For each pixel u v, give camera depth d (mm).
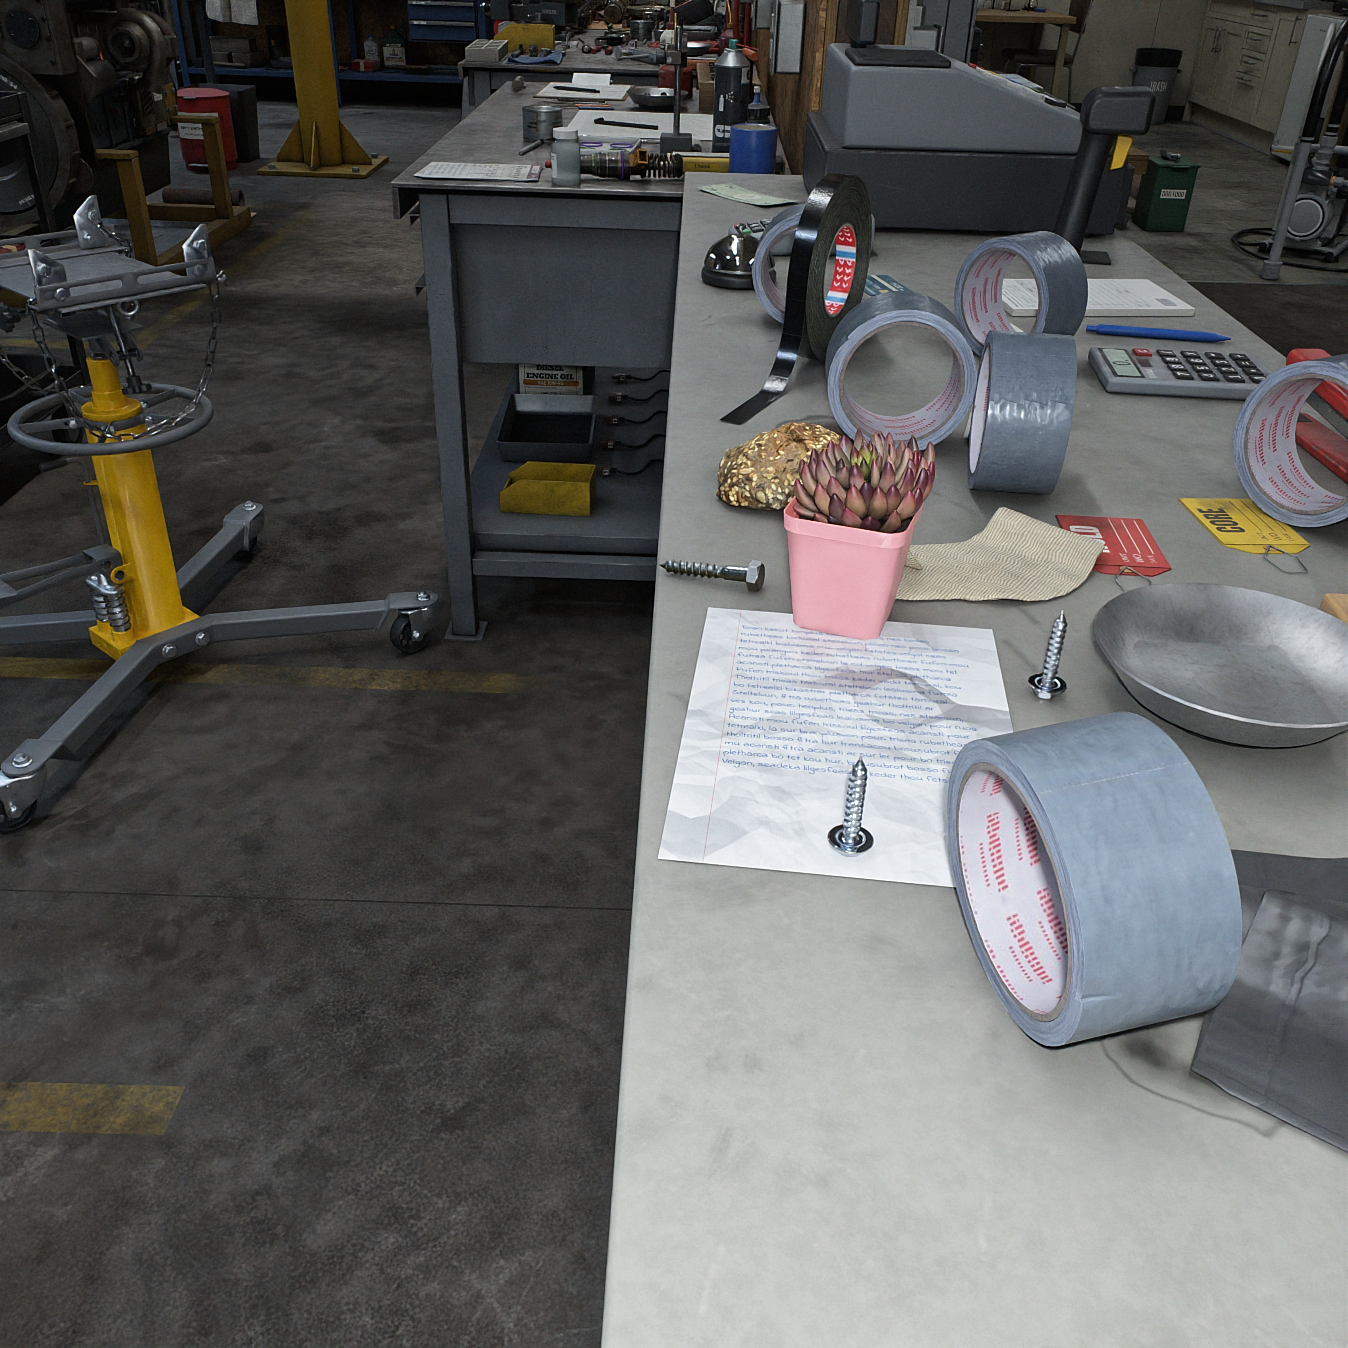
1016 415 847
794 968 496
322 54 6832
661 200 2178
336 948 1837
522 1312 1370
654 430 3090
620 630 2673
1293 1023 474
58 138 4363
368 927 1876
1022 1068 457
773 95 3041
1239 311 5044
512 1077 1643
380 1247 1432
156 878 1957
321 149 7054
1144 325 1313
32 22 4222
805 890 536
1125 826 409
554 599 2785
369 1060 1661
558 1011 1745
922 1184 414
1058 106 1626
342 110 9178
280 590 2785
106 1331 1341
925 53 1651
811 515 707
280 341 4355
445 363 2323
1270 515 887
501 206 2181
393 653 2565
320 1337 1341
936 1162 421
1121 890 403
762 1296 379
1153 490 929
